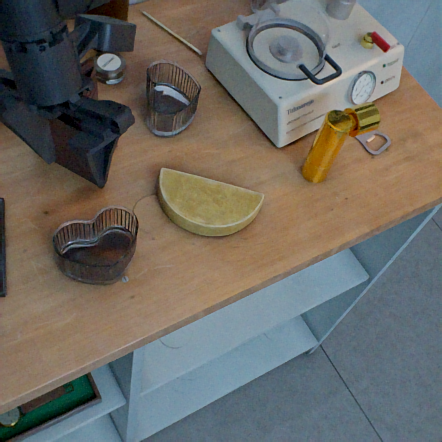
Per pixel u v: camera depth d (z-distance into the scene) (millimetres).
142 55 881
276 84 789
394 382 1623
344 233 775
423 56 1629
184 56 894
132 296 682
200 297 695
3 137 766
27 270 678
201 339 1093
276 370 1586
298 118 807
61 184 744
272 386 1562
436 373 1656
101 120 512
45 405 984
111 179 760
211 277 711
